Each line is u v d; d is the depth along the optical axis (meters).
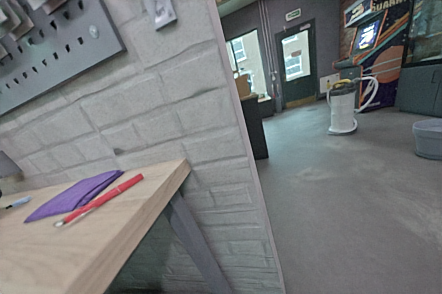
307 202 1.150
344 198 1.085
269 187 1.444
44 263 0.154
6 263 0.173
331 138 1.981
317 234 0.910
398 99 2.044
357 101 2.432
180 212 0.333
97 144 0.374
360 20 2.199
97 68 0.286
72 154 0.406
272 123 3.530
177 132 0.317
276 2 3.541
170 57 0.254
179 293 0.702
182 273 0.603
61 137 0.385
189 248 0.375
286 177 1.508
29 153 0.439
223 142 0.307
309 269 0.764
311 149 1.872
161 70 0.267
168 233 0.494
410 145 1.396
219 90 0.265
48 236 0.201
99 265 0.144
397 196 0.980
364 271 0.696
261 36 3.877
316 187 1.264
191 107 0.287
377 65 2.144
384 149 1.454
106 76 0.290
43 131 0.387
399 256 0.707
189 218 0.362
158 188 0.239
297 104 4.442
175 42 0.242
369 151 1.494
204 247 0.403
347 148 1.657
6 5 0.232
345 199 1.075
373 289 0.636
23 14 0.249
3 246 0.212
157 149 0.346
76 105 0.334
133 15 0.237
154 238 0.524
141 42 0.251
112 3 0.235
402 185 1.042
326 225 0.944
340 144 1.777
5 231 0.259
